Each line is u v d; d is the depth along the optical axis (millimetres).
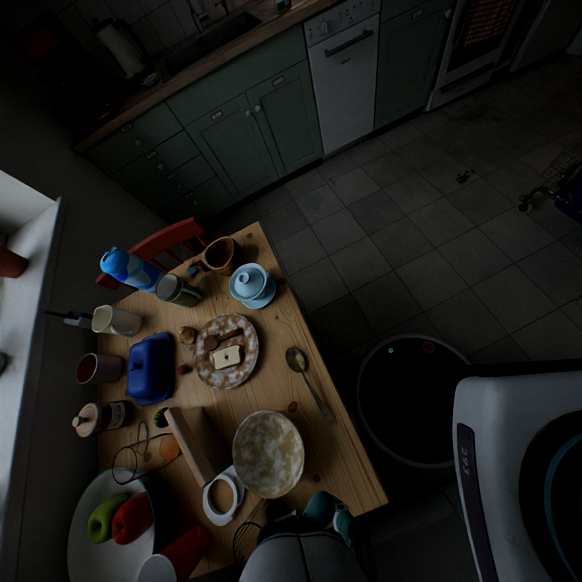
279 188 1747
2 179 653
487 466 154
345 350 1168
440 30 1172
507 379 171
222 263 631
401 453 755
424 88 1449
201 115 1097
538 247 1099
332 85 1217
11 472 385
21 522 366
